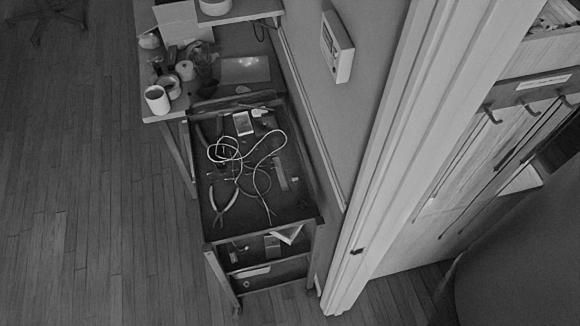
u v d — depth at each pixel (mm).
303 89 1274
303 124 1423
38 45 2895
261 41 1770
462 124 633
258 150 1402
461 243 1810
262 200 1290
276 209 1272
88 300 1899
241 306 1846
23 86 2690
